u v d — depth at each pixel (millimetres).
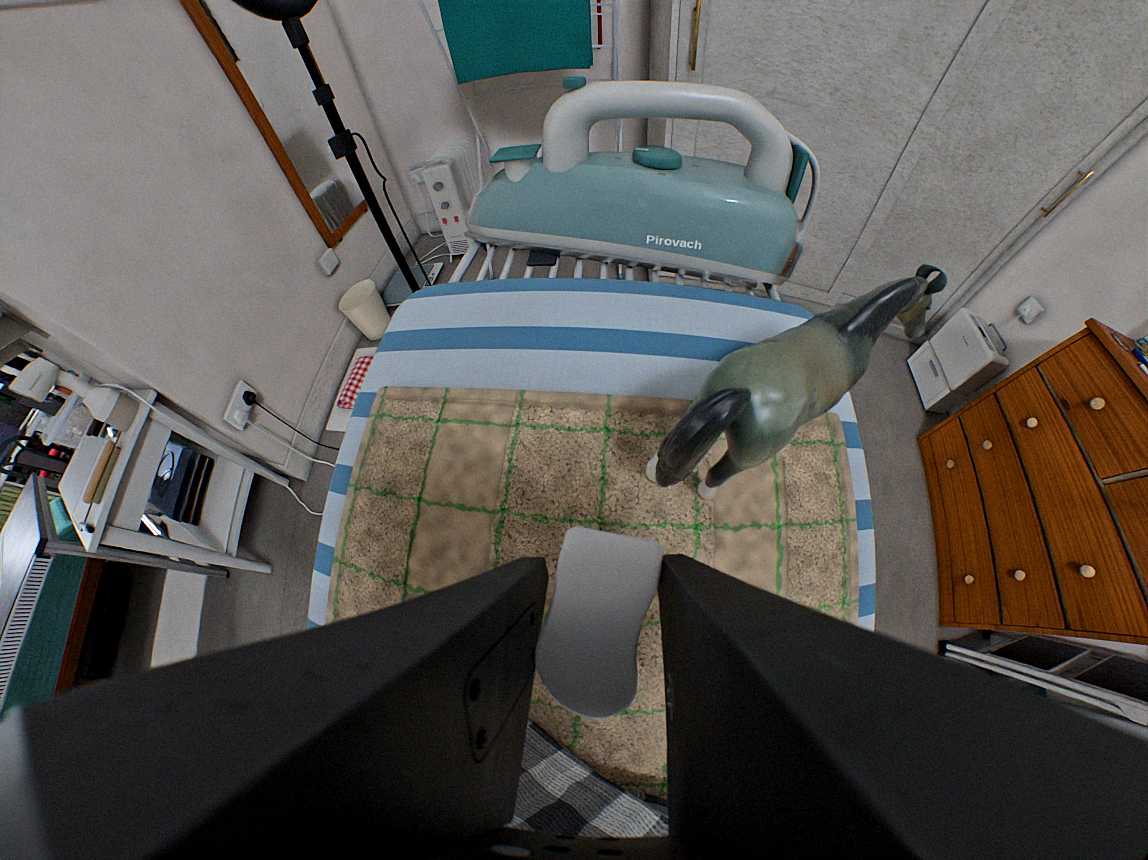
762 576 129
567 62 566
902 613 675
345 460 175
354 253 1254
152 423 470
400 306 228
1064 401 282
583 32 472
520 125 1154
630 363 187
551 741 100
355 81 781
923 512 819
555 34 482
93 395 298
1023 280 469
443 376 194
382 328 1354
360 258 1307
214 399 651
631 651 67
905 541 792
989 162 333
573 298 213
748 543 137
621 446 163
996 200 403
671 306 204
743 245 198
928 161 453
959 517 648
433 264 1547
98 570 639
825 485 143
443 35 683
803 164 146
